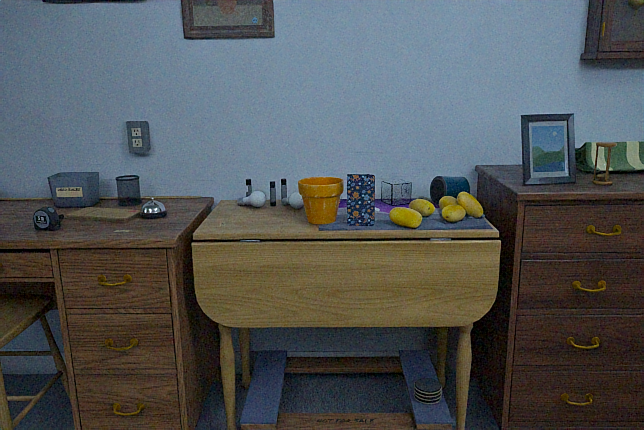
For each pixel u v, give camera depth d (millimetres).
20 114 2112
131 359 1734
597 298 1725
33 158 2152
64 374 2067
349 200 1717
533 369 1791
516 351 1775
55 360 2045
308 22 2008
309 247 1662
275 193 1999
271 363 2141
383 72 2045
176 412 1776
